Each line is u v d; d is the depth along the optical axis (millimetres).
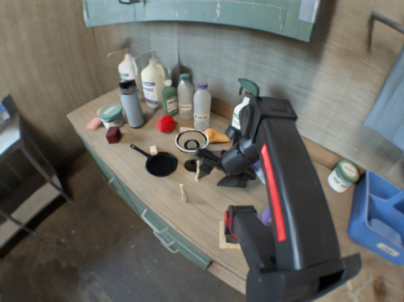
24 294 582
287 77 600
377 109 351
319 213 130
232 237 409
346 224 463
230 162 344
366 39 329
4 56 703
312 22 221
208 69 819
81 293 794
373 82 384
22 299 539
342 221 475
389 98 309
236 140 391
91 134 798
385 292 223
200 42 751
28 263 812
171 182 614
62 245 1049
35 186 1216
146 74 842
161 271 1036
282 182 157
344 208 512
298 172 162
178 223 501
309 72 532
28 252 889
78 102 1559
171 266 1070
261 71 656
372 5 247
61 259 955
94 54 1457
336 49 421
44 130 1336
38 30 864
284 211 142
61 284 795
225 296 910
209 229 490
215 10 322
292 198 142
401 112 289
